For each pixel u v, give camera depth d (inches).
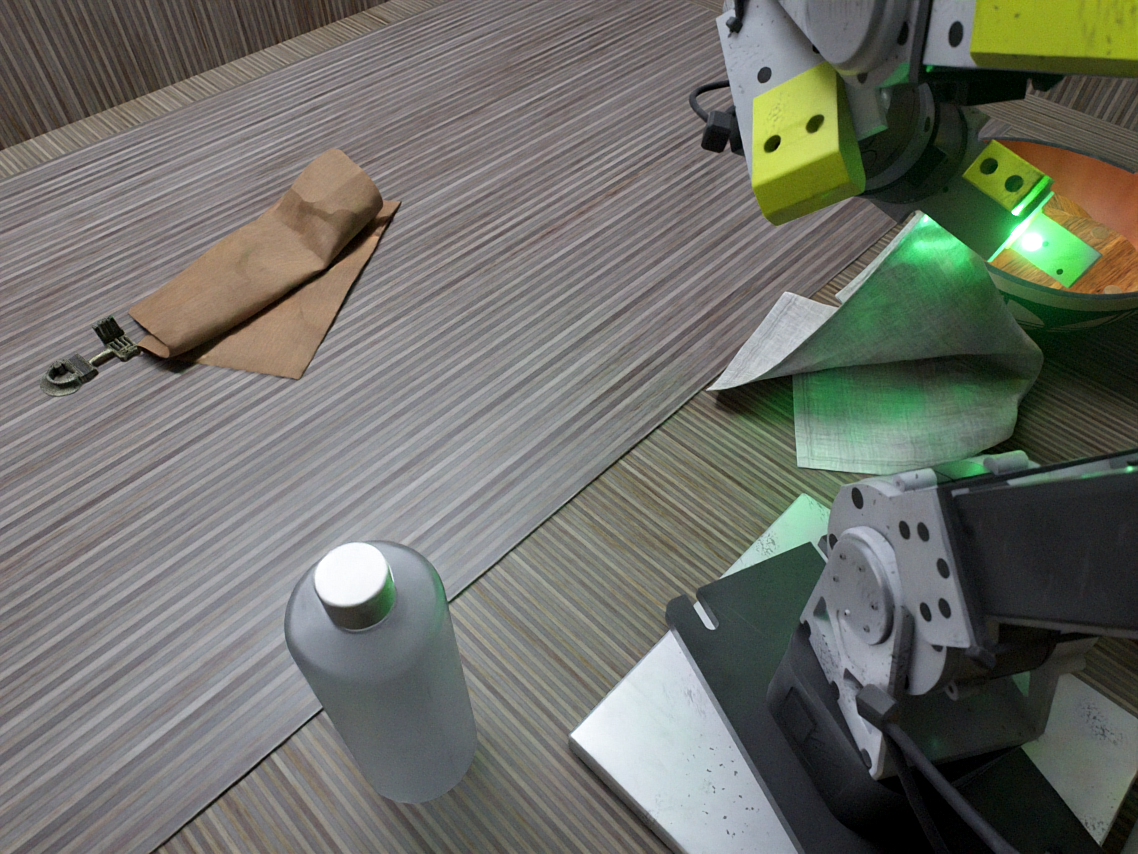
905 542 10.92
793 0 11.34
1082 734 16.57
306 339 24.91
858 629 12.45
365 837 16.01
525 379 23.88
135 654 18.42
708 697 17.11
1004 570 9.12
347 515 20.82
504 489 21.32
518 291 26.43
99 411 23.17
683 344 24.79
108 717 17.49
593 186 30.25
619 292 26.37
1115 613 7.64
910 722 13.39
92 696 17.79
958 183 15.76
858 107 12.11
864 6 9.54
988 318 21.61
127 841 15.91
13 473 21.76
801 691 14.79
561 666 18.26
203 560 19.99
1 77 30.91
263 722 17.40
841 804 14.75
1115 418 22.88
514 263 27.36
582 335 25.08
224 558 20.02
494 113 33.70
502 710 17.62
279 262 26.25
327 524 20.65
